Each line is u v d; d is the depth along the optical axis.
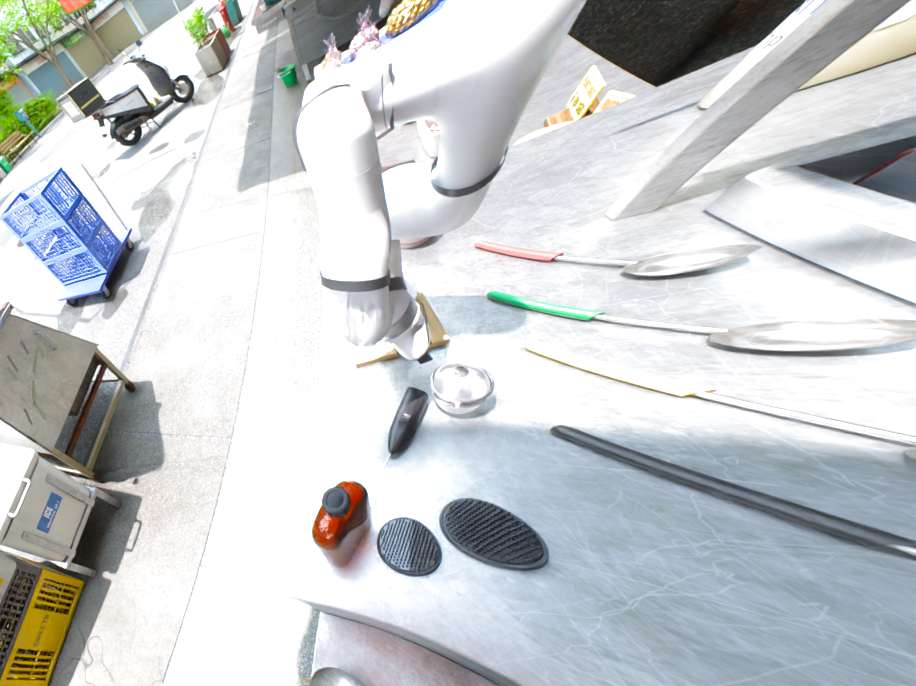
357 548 0.460
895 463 0.340
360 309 0.380
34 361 1.627
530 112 0.894
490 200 0.616
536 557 0.351
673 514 0.347
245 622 1.134
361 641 0.622
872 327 0.374
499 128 0.297
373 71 0.298
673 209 0.484
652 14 1.263
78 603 1.572
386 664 0.587
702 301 0.421
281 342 1.756
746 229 0.442
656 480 0.359
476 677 0.537
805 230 0.415
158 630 1.295
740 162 0.490
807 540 0.329
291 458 1.403
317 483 0.557
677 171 0.460
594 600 0.336
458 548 0.386
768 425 0.361
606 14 1.262
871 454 0.344
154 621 1.328
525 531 0.358
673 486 0.355
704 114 0.436
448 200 0.366
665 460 0.364
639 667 0.318
